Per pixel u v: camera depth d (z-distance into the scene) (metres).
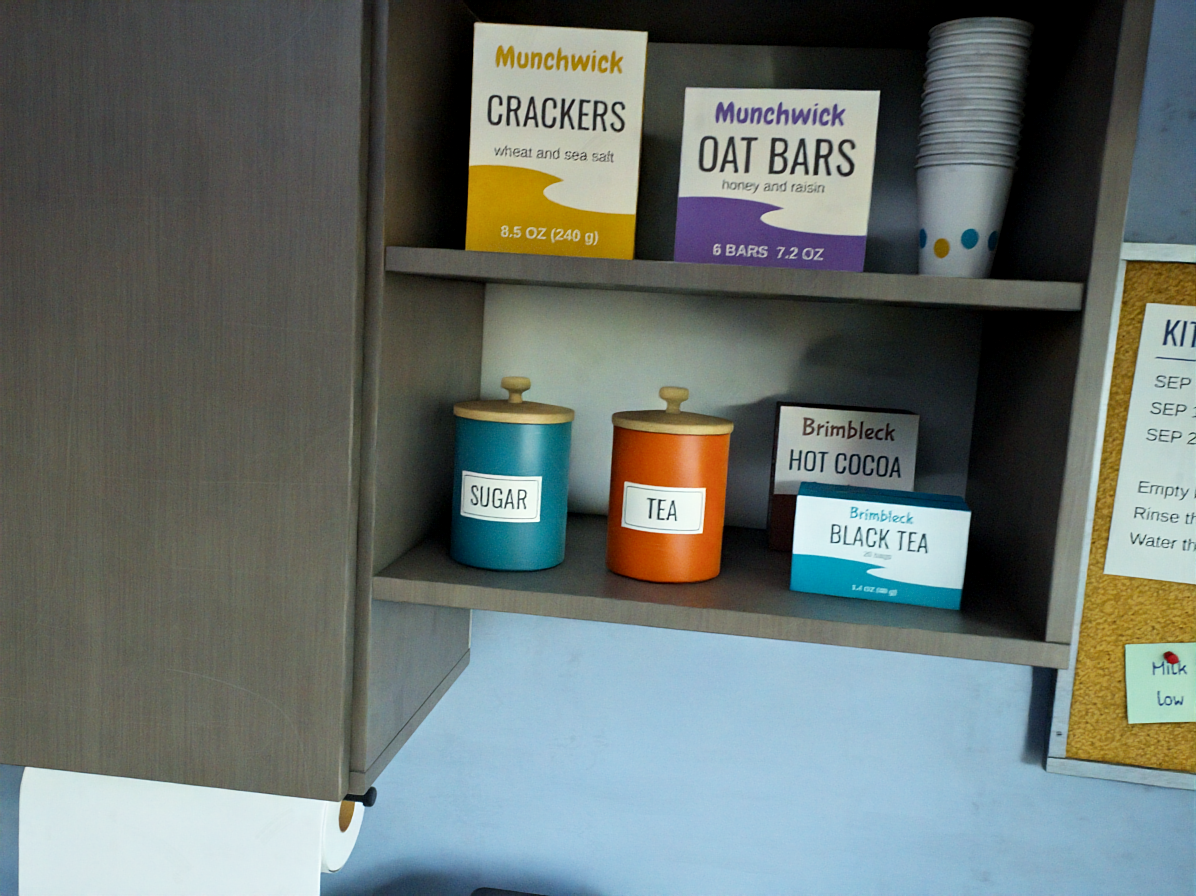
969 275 0.797
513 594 0.777
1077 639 1.013
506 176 0.820
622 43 0.802
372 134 0.749
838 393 1.022
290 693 0.789
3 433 0.794
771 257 0.796
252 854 0.929
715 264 0.733
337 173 0.735
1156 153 0.974
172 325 0.766
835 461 0.941
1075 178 0.744
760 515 1.046
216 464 0.775
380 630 0.819
